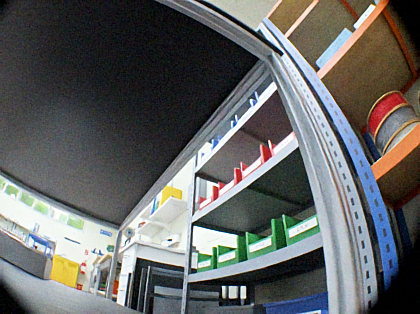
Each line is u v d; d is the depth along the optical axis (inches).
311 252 23.39
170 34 17.38
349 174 17.36
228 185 40.17
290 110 12.37
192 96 22.27
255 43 16.35
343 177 17.93
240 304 38.88
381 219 12.13
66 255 200.60
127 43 17.99
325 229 7.25
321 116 23.64
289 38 38.19
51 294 10.05
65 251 202.98
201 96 22.22
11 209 187.03
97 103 23.29
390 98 17.17
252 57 18.57
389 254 9.80
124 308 19.95
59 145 29.32
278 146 31.87
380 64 22.74
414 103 21.64
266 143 46.17
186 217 90.49
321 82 25.18
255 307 22.83
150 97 22.56
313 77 26.98
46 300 6.85
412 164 14.55
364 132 31.95
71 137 27.80
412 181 17.18
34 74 19.87
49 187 40.62
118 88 21.77
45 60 18.66
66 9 14.70
